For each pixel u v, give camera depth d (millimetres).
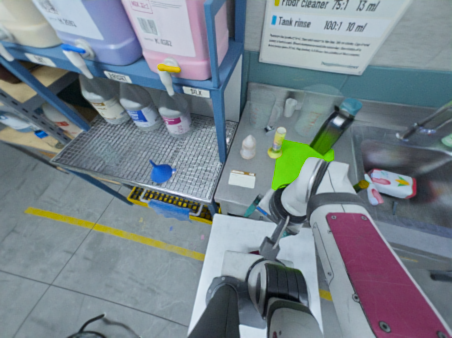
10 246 1365
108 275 1262
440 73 661
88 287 1228
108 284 1235
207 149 946
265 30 659
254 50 735
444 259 584
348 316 96
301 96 838
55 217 1474
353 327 92
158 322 1132
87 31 508
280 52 708
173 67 464
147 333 1107
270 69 782
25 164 1735
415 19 562
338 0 556
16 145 1348
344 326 99
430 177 831
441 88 700
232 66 617
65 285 1236
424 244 577
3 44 619
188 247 1359
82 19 484
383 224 607
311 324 203
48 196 1569
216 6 406
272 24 639
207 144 963
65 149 932
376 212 626
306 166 192
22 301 1197
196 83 541
